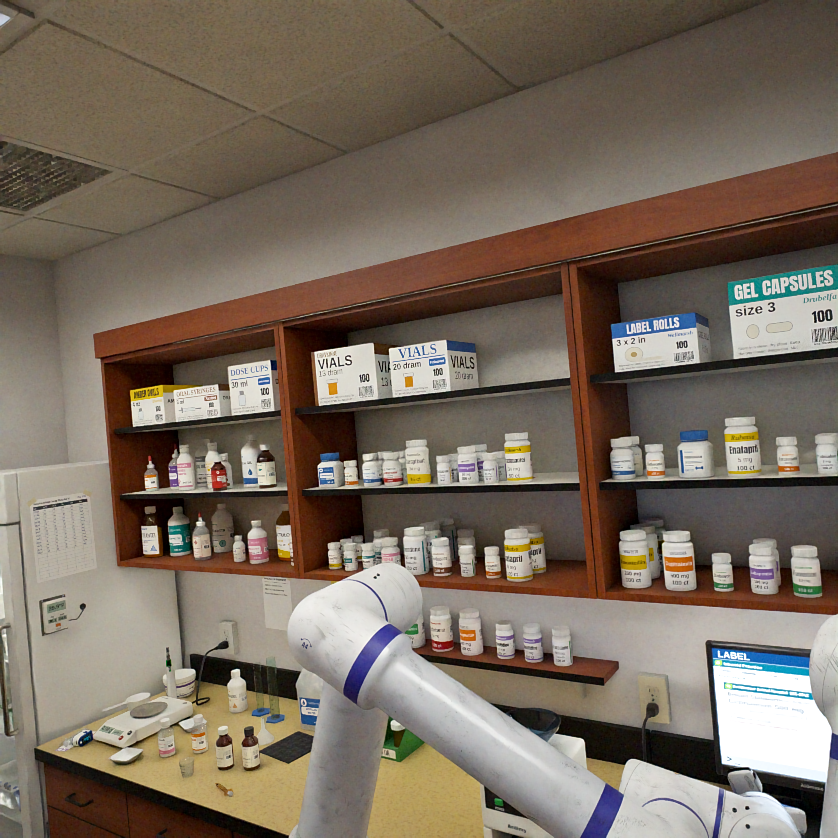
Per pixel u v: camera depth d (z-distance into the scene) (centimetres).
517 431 196.7
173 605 277.6
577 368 155.9
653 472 152.7
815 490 157.2
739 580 153.9
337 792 123.1
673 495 174.2
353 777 123.1
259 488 225.0
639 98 176.1
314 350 214.5
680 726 176.9
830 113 153.8
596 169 182.8
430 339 211.2
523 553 170.0
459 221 205.7
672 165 172.4
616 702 185.7
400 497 219.7
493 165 199.0
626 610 183.3
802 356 133.1
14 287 308.4
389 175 218.7
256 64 166.9
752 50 161.7
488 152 199.7
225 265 260.7
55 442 318.6
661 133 173.5
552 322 189.7
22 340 309.6
